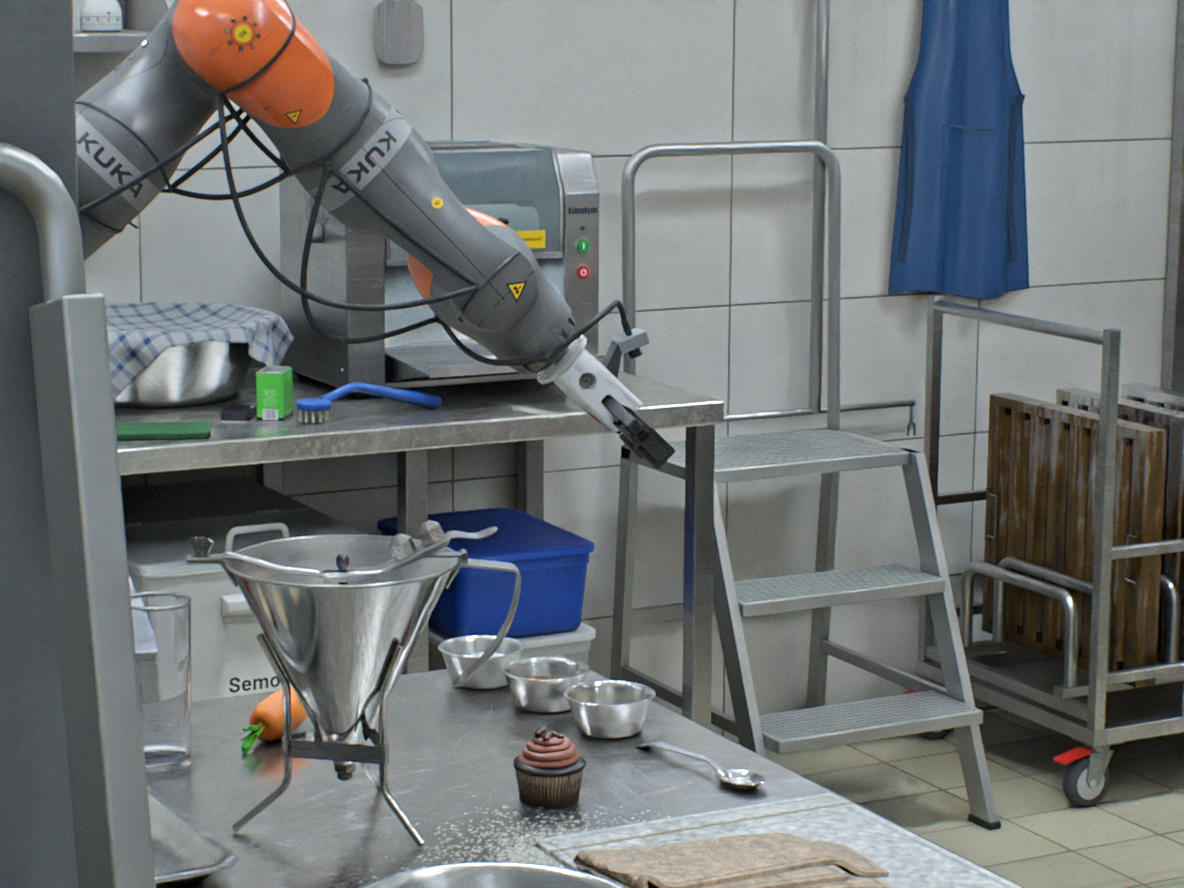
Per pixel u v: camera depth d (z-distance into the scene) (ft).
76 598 4.309
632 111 16.604
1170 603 16.942
